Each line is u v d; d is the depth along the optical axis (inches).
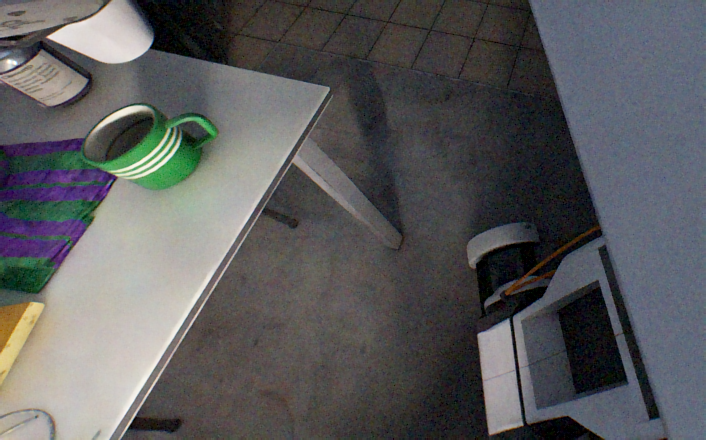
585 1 3.99
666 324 2.66
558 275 18.13
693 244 2.61
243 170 21.99
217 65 26.38
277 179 22.14
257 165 22.17
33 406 16.02
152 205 20.83
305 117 24.03
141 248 19.57
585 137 3.63
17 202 20.34
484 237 39.83
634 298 2.90
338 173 31.32
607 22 3.67
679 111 2.88
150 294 18.38
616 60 3.49
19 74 21.79
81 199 20.79
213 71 26.08
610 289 16.13
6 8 7.16
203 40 57.17
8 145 22.69
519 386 18.99
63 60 23.59
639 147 3.11
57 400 16.13
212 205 20.84
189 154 21.54
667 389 2.57
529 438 18.65
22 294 18.38
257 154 22.57
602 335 17.76
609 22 3.65
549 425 18.76
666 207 2.82
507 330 20.63
